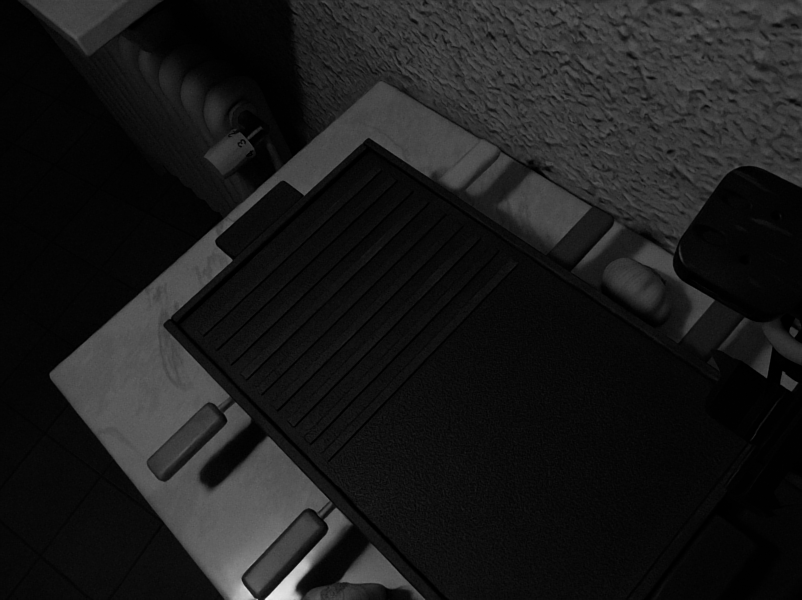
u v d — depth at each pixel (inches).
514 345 18.41
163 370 24.48
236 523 21.44
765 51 15.58
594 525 15.98
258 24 36.44
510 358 18.26
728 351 21.23
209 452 22.71
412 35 26.05
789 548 15.78
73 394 24.67
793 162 17.30
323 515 18.76
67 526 58.17
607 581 15.39
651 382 17.30
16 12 94.26
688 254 10.08
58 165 78.79
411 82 28.82
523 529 16.21
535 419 17.38
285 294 20.45
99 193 75.59
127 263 70.30
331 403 18.56
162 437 23.26
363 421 18.09
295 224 21.60
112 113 66.47
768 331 11.32
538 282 19.16
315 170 27.56
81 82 84.91
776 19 14.81
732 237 9.93
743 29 15.57
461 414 17.78
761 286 9.70
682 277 10.73
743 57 16.11
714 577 14.88
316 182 27.26
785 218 9.74
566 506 16.28
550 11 19.68
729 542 15.15
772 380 12.08
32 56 89.08
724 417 12.22
